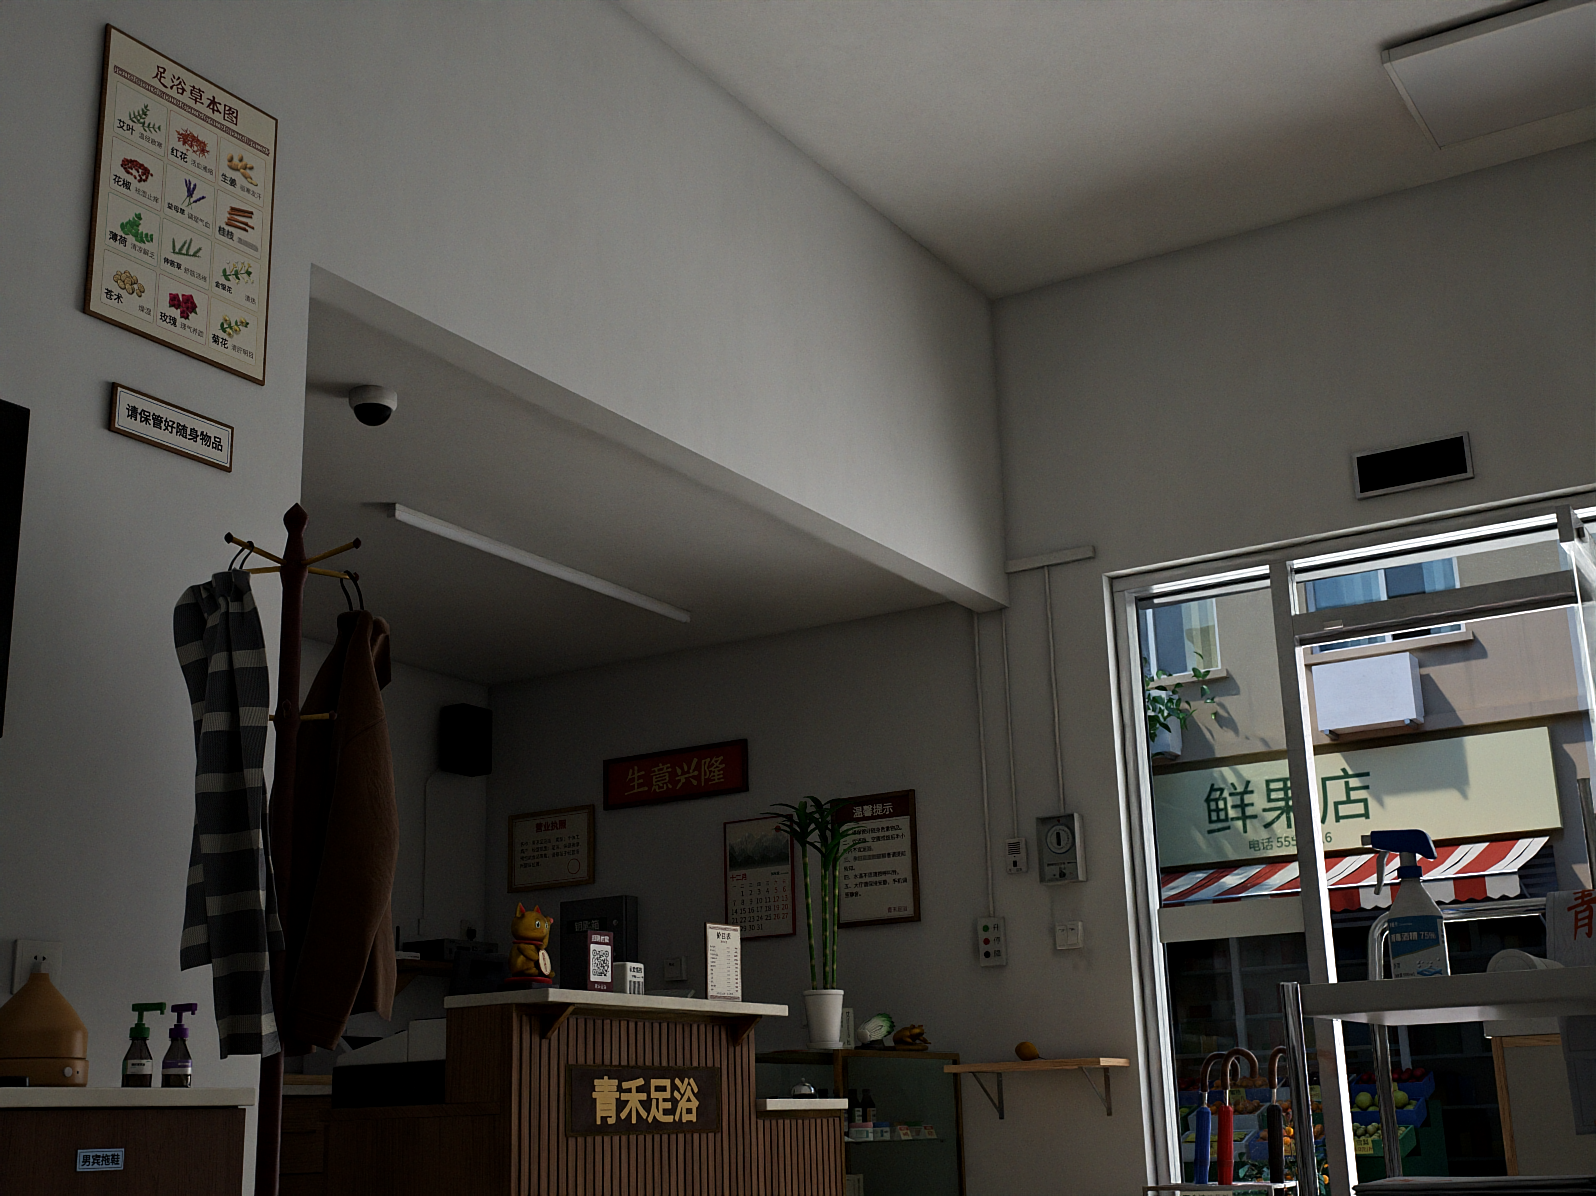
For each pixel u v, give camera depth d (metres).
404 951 7.017
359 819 3.271
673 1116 4.886
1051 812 6.334
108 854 3.183
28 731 3.088
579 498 5.500
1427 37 5.269
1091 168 5.960
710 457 5.044
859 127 5.672
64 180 3.337
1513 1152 3.183
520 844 7.469
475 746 7.388
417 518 5.556
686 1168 4.903
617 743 7.341
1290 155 5.919
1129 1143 5.954
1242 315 6.362
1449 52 5.275
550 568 6.069
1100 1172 5.982
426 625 6.798
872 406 5.921
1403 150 5.911
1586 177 5.861
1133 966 6.087
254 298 3.676
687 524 5.765
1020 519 6.633
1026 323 6.792
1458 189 6.066
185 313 3.517
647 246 4.947
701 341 5.102
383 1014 3.253
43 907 3.058
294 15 3.922
